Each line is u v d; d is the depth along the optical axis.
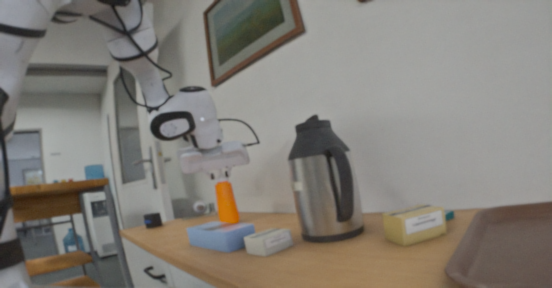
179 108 0.645
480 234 0.320
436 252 0.323
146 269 0.626
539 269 0.191
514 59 0.411
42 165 3.014
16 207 1.151
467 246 0.270
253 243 0.465
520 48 0.398
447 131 0.533
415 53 0.561
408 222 0.377
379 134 0.654
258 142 0.793
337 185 0.478
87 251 3.221
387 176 0.648
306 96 0.811
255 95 0.982
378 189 0.669
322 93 0.767
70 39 1.743
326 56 0.742
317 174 0.481
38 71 1.603
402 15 0.566
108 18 0.454
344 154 0.446
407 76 0.584
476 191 0.496
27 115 2.945
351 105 0.703
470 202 0.506
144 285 0.781
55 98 3.233
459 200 0.523
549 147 0.384
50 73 1.693
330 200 0.474
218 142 0.731
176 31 1.466
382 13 0.601
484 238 0.315
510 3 0.390
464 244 0.273
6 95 0.268
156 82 0.679
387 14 0.592
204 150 0.790
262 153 0.982
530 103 0.402
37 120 3.037
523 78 0.405
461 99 0.502
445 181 0.544
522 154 0.423
